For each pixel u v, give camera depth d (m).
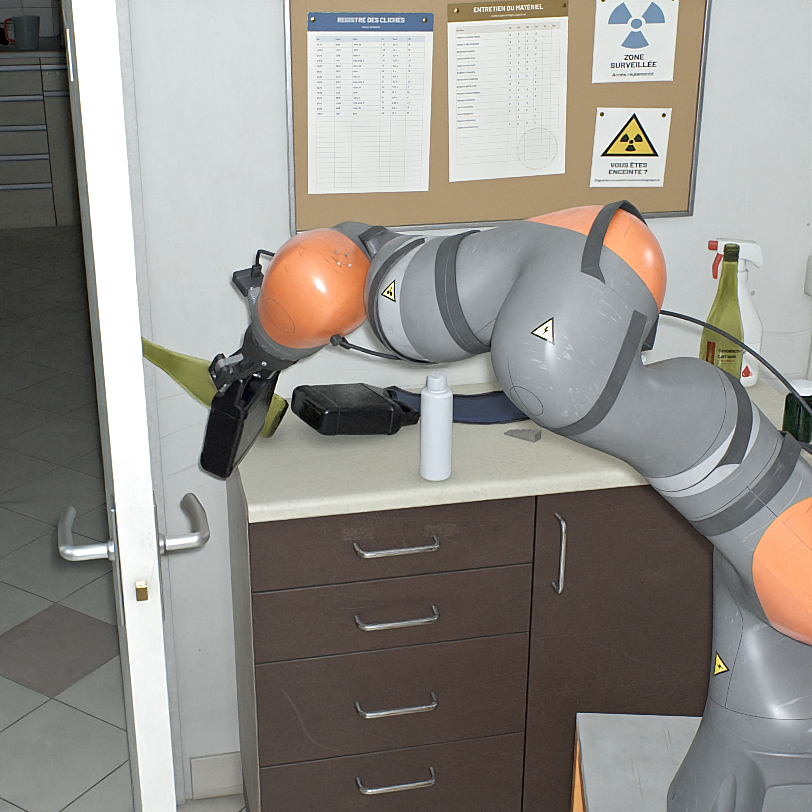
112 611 3.303
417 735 2.211
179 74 2.119
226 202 2.212
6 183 6.654
